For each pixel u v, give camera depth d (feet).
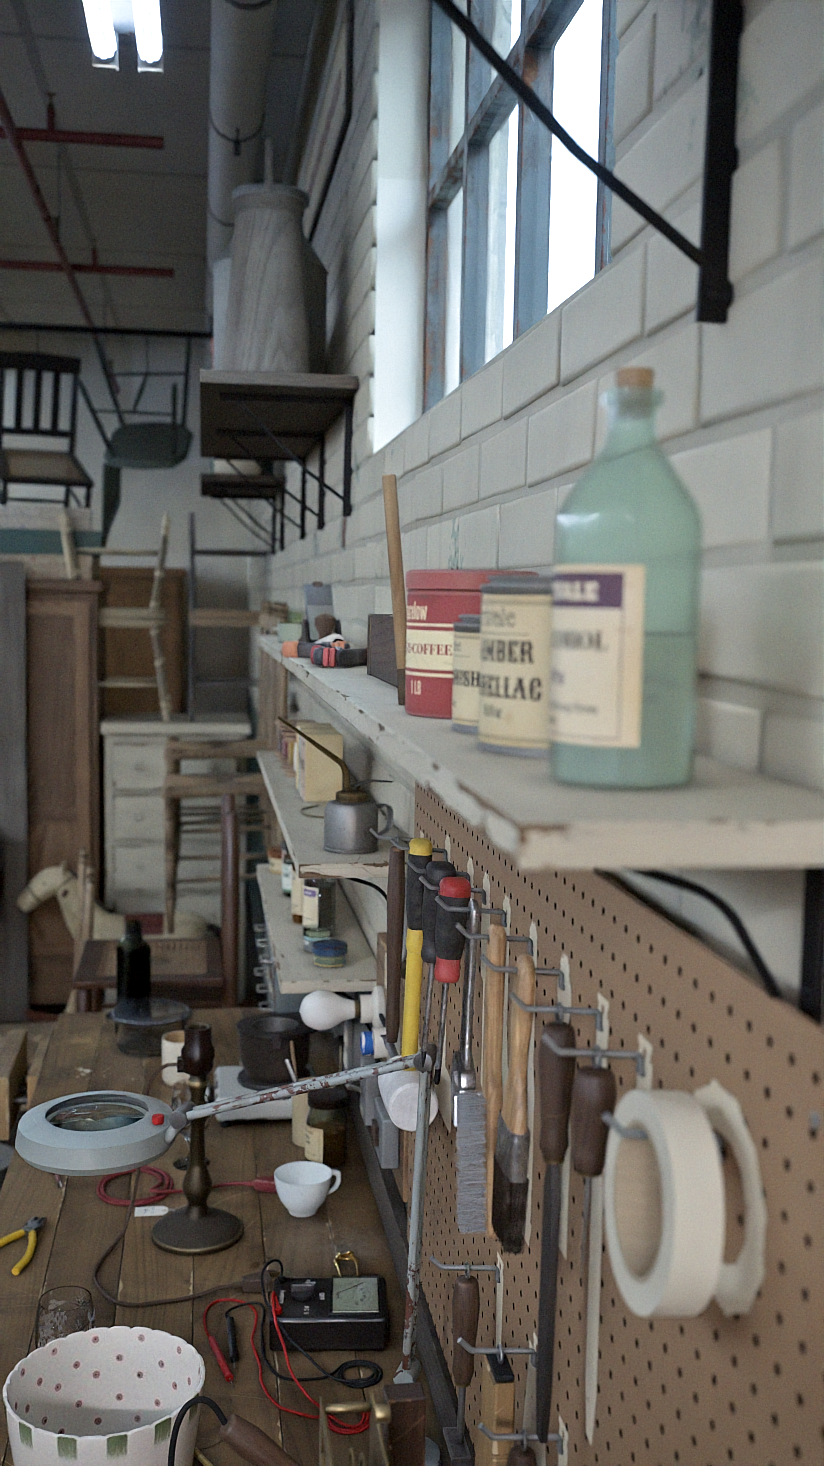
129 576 26.236
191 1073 6.559
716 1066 2.408
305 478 12.911
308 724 8.267
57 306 24.635
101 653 19.701
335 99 9.704
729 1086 2.348
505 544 4.458
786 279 2.329
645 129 3.092
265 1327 5.873
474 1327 4.103
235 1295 6.136
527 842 1.823
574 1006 3.321
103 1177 7.301
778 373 2.357
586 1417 3.205
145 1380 4.850
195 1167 6.637
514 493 4.375
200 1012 10.278
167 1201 7.073
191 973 11.307
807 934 2.191
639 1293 2.316
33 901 17.996
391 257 8.078
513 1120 3.362
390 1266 6.428
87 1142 4.967
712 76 2.533
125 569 26.132
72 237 19.819
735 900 2.539
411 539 6.454
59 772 19.050
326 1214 6.959
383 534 7.511
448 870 4.537
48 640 18.846
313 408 9.547
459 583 3.305
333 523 10.250
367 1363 5.591
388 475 3.693
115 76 13.607
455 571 3.309
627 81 3.198
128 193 17.585
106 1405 4.850
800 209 2.272
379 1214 6.967
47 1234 6.686
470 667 2.984
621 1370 2.945
